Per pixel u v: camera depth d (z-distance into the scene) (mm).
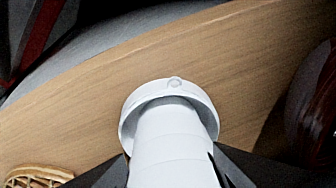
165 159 109
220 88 176
